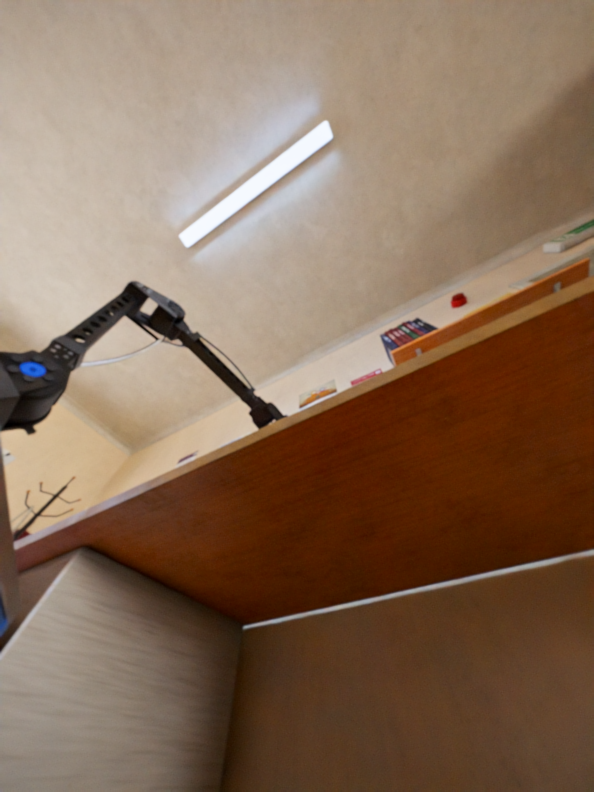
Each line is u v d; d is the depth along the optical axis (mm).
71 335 376
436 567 531
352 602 632
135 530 438
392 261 1779
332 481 372
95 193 1553
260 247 1722
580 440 333
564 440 332
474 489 387
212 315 1970
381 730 469
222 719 548
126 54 1257
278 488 380
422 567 530
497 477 372
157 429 2602
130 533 443
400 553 496
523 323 245
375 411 302
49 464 2068
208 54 1261
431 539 468
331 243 1714
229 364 2205
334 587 581
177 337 640
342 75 1304
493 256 1770
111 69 1283
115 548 471
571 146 1463
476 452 342
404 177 1530
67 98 1336
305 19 1206
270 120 1390
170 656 510
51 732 343
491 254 1763
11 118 1373
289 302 1924
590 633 438
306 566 521
